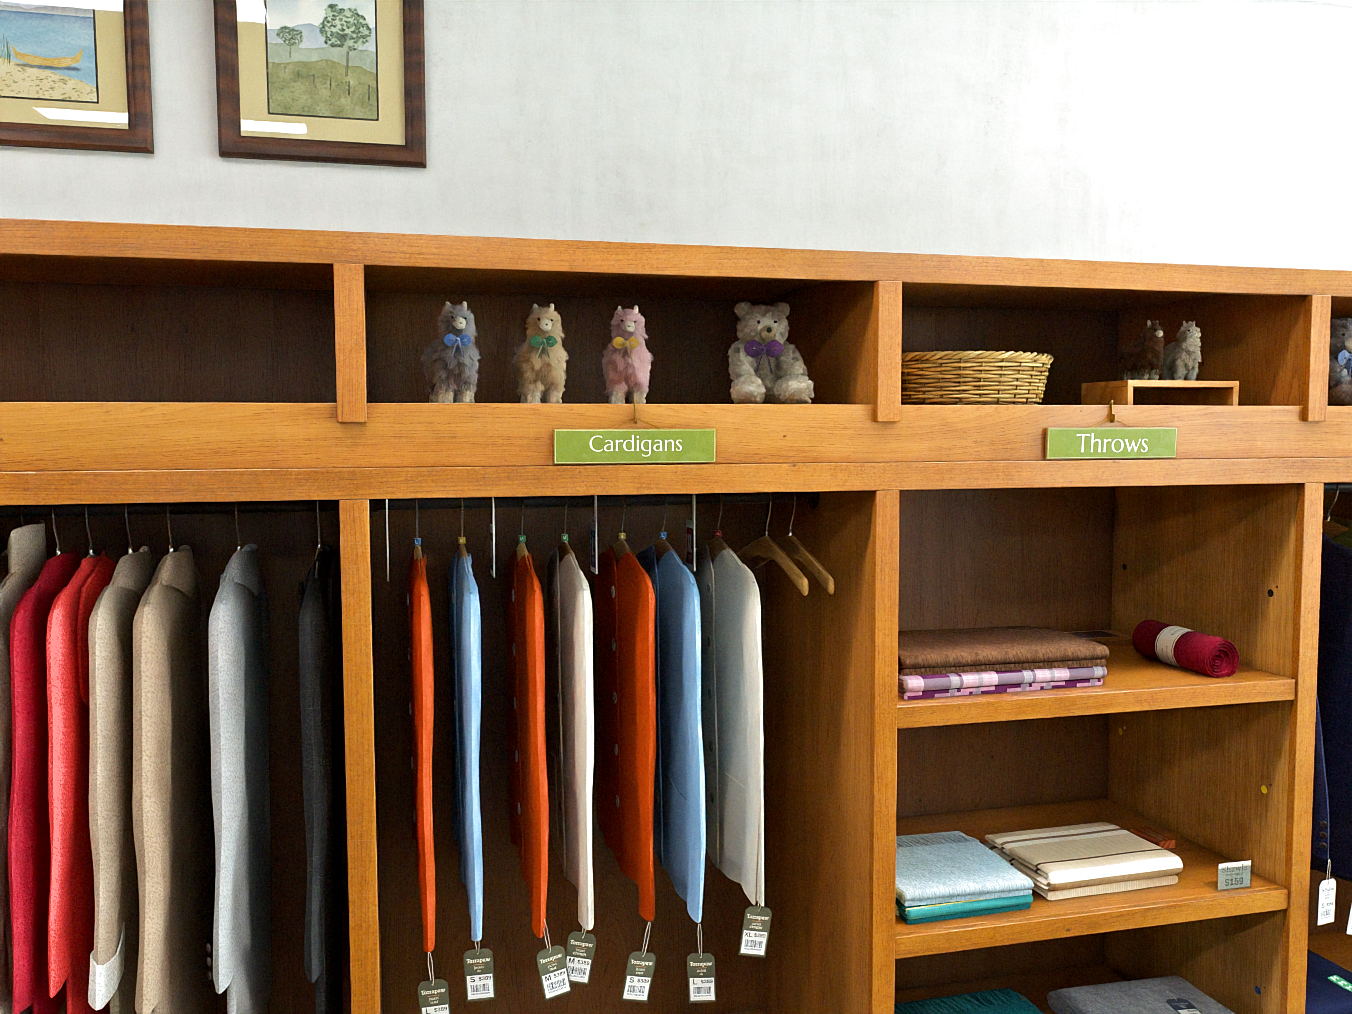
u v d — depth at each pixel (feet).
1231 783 7.834
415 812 6.875
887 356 6.375
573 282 7.132
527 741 6.508
